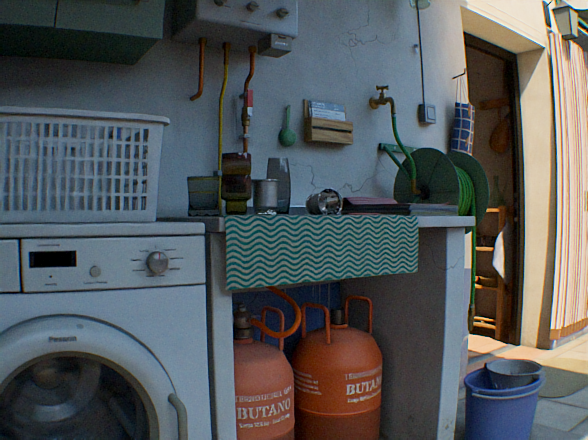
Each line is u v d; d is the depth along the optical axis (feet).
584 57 9.831
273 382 4.386
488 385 6.010
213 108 5.290
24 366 2.525
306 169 5.950
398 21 6.838
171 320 3.146
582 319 9.897
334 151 6.178
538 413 6.237
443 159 5.832
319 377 4.939
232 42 5.125
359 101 6.406
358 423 4.934
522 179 9.952
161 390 2.939
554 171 9.374
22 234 2.619
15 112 2.724
